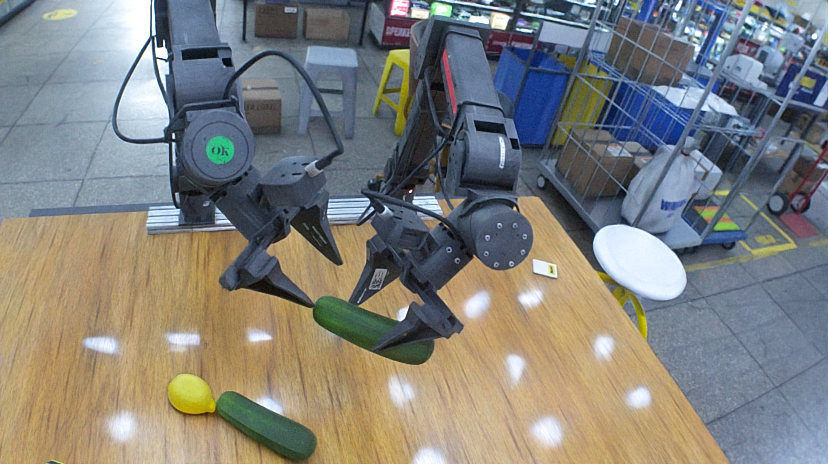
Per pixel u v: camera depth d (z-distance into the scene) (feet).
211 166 1.200
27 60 9.124
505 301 2.856
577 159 8.050
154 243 2.584
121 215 2.690
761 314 7.407
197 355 2.105
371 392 2.181
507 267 1.519
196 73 1.330
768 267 8.729
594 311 2.946
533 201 3.822
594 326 2.839
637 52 6.558
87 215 2.615
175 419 1.829
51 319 2.007
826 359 6.785
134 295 2.268
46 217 2.510
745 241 9.350
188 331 2.194
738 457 4.994
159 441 1.733
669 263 4.579
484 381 2.365
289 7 12.215
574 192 8.094
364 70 11.870
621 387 2.495
